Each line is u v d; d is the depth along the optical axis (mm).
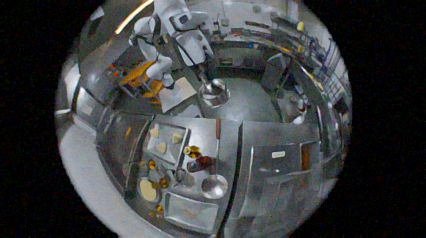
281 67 921
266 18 1393
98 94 1921
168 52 1908
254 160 313
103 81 2080
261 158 308
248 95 1538
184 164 379
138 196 268
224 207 223
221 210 197
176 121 523
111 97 2813
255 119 1266
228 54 2221
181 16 101
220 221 171
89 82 1192
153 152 438
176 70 2552
